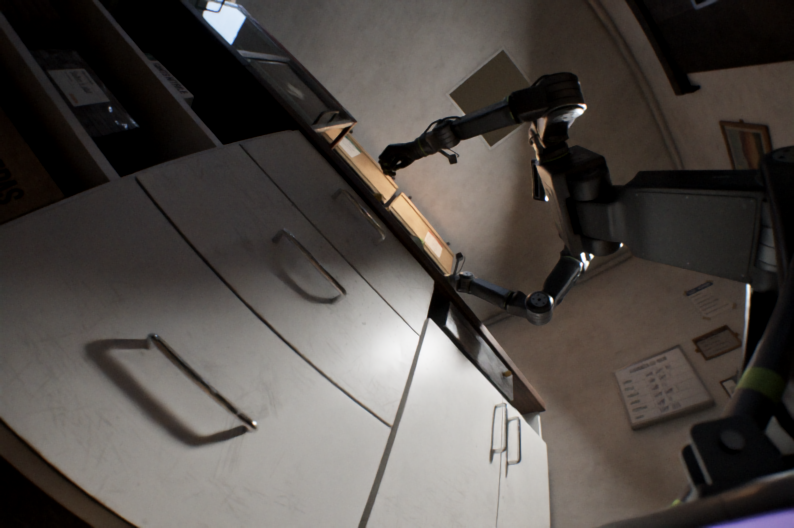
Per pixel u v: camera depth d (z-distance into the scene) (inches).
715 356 39.36
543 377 75.59
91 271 8.78
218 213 15.25
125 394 7.96
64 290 7.67
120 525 5.93
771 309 10.21
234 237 15.40
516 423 29.40
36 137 12.90
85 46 16.96
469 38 65.50
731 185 11.13
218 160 16.95
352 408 15.53
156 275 11.04
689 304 52.05
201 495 8.02
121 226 10.52
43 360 6.24
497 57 65.94
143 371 8.88
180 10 21.54
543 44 59.71
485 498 19.08
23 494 4.86
